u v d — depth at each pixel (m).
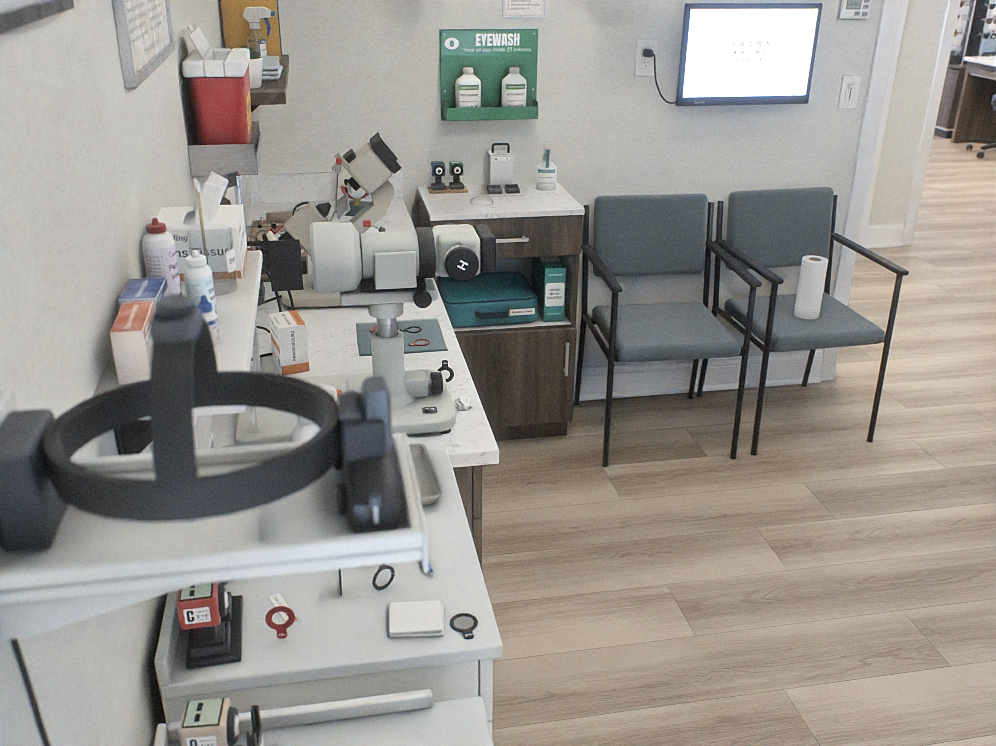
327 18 3.083
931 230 6.132
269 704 1.207
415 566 1.384
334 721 1.141
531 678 2.408
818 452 3.479
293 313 2.041
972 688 2.394
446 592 1.331
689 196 3.473
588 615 2.632
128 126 1.320
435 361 2.088
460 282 3.390
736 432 3.383
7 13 0.771
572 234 3.158
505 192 3.275
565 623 2.601
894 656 2.497
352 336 2.210
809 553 2.909
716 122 3.482
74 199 1.002
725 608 2.667
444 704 1.168
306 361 2.021
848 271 3.835
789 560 2.875
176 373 0.610
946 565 2.862
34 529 0.652
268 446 0.776
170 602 1.242
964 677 2.429
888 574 2.818
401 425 1.753
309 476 0.655
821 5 3.304
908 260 5.557
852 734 2.251
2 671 0.701
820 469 3.368
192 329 0.631
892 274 5.323
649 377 3.871
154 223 1.199
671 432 3.605
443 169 3.252
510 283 3.389
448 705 1.166
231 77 1.877
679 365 3.878
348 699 1.229
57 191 0.939
